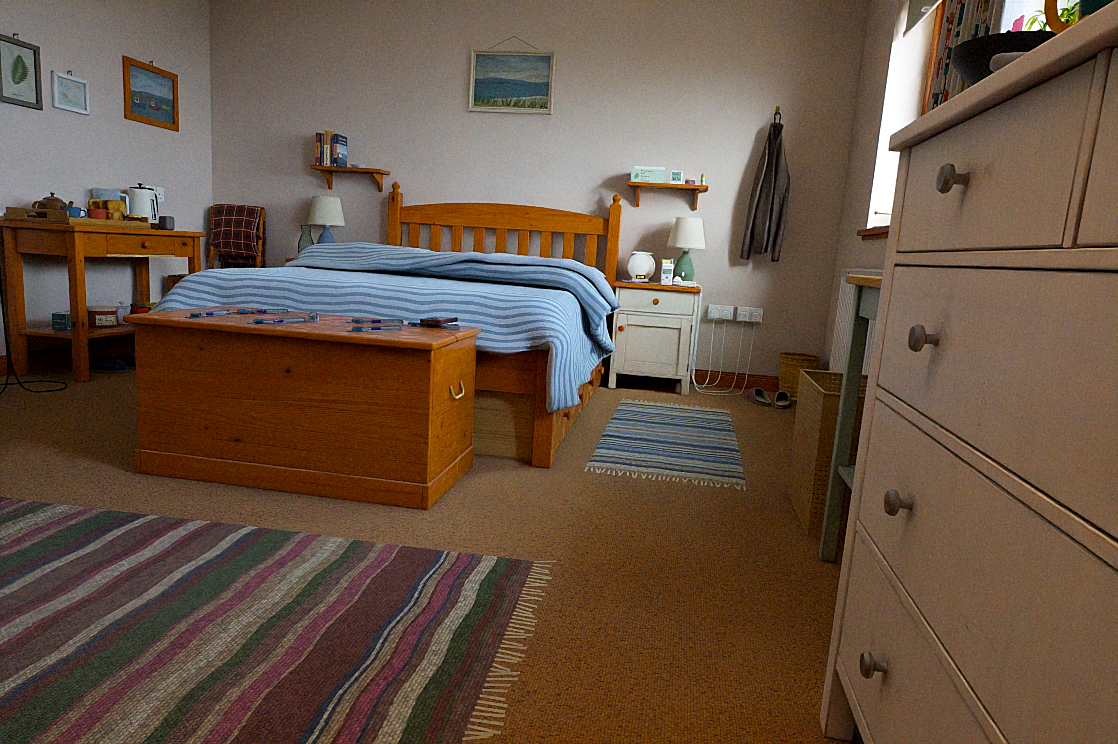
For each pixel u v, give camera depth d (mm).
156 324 2061
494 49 4269
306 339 2020
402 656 1306
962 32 2132
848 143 4037
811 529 2030
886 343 1036
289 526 1859
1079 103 572
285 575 1584
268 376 2058
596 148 4276
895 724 853
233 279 2624
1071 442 538
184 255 3946
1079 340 541
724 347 4330
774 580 1732
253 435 2096
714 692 1267
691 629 1477
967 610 688
